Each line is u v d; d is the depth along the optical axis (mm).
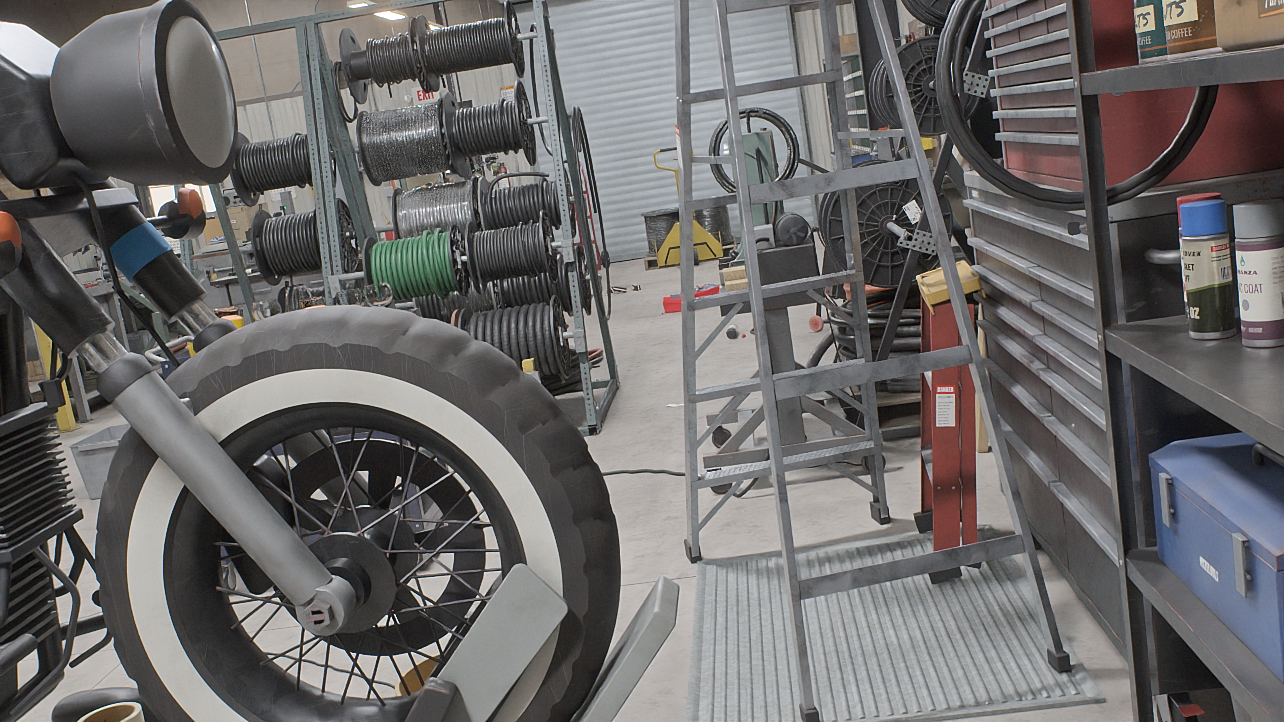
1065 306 2679
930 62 5433
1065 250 2611
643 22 14071
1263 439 1463
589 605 1463
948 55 2090
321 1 14406
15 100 1367
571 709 1509
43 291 1340
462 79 14364
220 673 1529
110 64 1350
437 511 4581
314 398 1441
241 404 1445
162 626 1507
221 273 11777
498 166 12033
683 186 3503
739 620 3520
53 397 1553
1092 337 2421
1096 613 2782
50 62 1450
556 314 5965
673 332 8791
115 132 1365
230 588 4479
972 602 3383
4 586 1486
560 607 1437
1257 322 1776
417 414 1436
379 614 1486
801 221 4566
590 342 8940
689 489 3948
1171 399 2317
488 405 1424
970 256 6149
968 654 3072
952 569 3522
